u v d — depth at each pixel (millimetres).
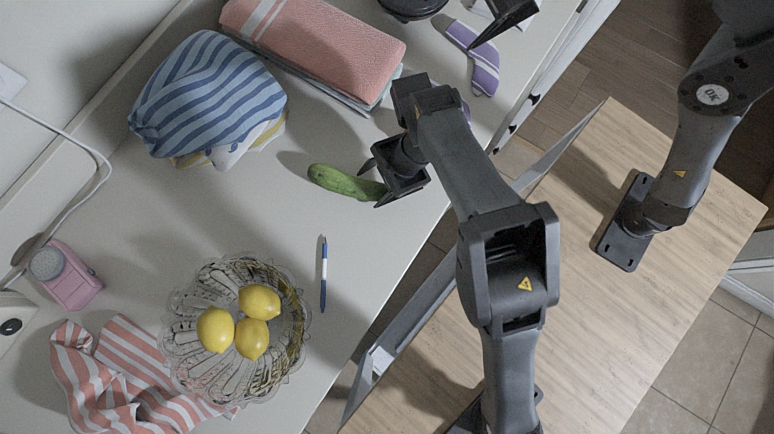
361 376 976
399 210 738
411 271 1622
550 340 659
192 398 636
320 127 774
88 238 726
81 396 605
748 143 1746
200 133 685
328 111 782
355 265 716
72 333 681
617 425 631
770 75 332
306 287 707
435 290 1458
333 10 737
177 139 682
